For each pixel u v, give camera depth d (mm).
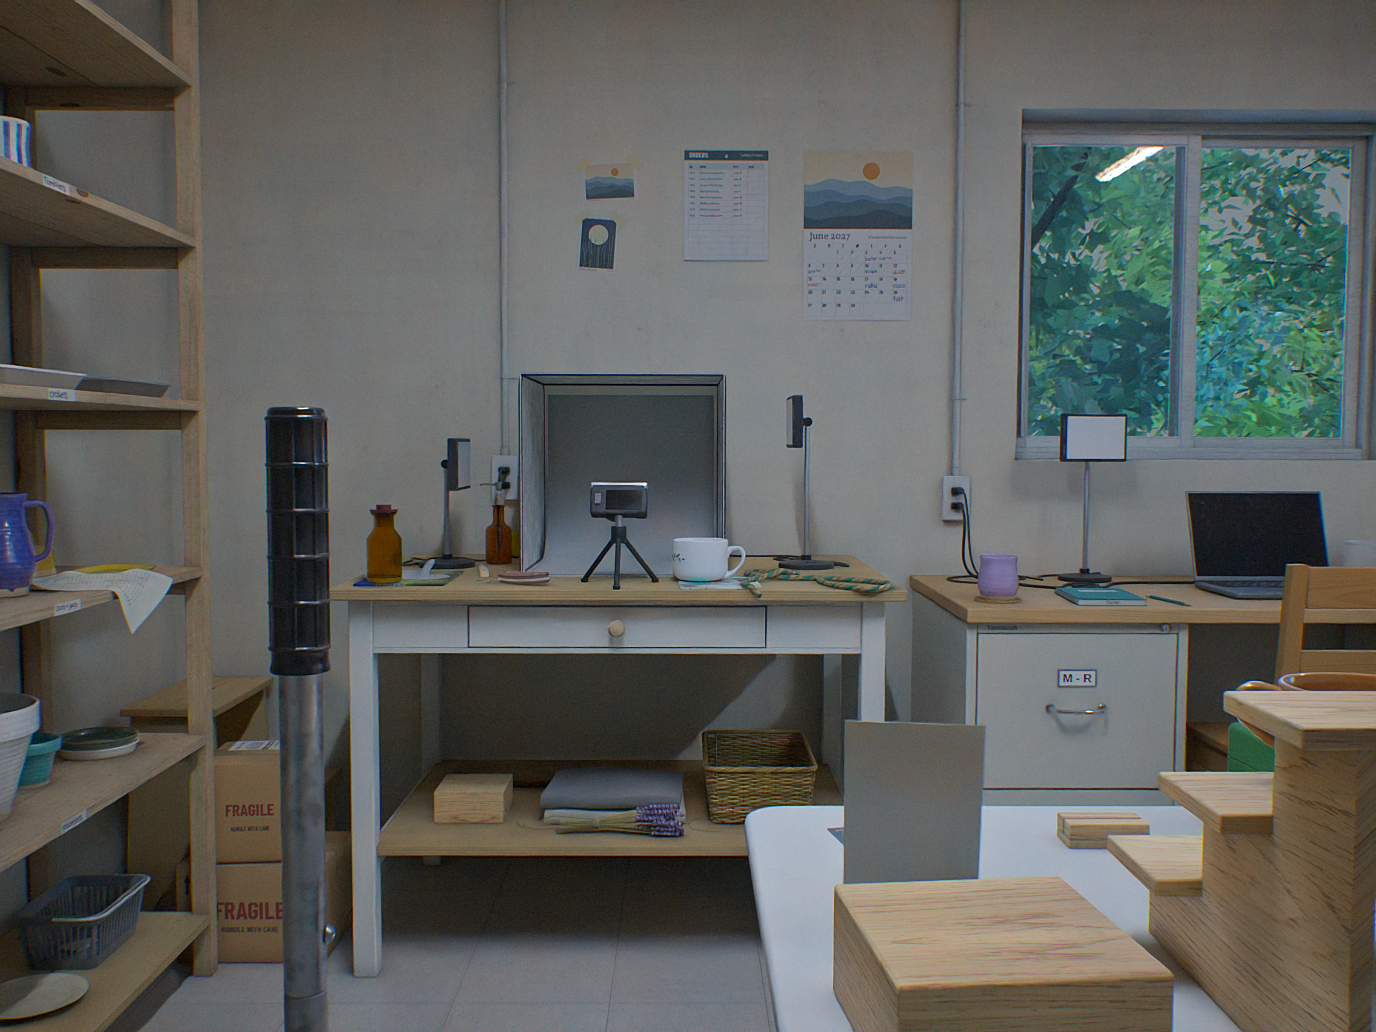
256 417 3200
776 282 3189
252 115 3153
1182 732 2616
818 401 3208
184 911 2573
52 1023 2034
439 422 3204
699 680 3250
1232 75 3165
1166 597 2769
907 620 3244
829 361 3202
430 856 3180
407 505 3216
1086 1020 645
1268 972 700
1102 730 2614
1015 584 2662
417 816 2713
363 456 3208
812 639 2482
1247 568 2956
